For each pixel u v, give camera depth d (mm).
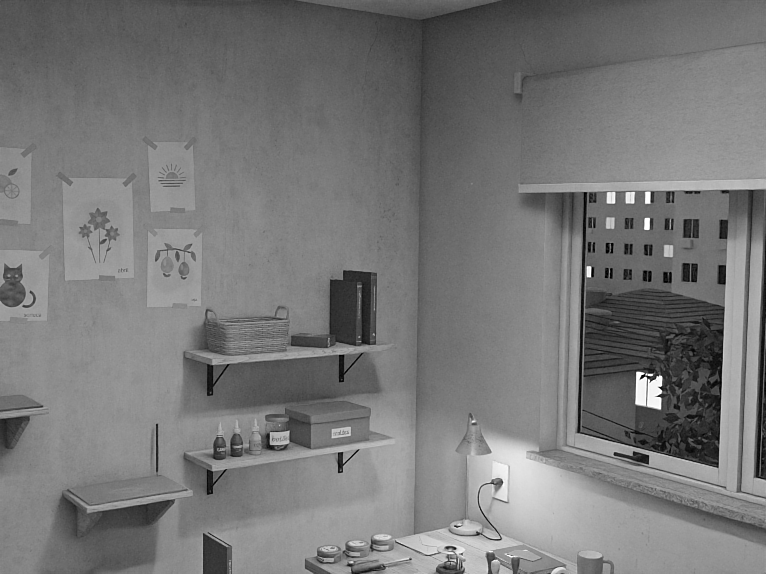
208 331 3135
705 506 2643
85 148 2928
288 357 3140
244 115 3219
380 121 3527
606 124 2829
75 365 2953
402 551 3132
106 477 3030
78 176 2922
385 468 3639
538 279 3165
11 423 2796
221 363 3006
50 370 2911
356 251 3504
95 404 2996
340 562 3025
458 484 3515
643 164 2727
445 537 3273
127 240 3019
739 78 2479
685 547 2736
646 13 2791
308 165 3369
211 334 3119
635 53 2826
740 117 2479
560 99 2972
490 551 2866
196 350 3159
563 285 3179
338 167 3439
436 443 3609
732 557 2616
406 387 3671
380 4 3303
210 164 3161
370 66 3488
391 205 3578
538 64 3137
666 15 2736
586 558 2833
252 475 3322
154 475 3120
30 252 2855
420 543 3197
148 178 3046
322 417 3242
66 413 2947
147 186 3046
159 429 3120
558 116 2980
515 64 3221
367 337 3360
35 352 2883
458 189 3469
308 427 3236
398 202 3595
